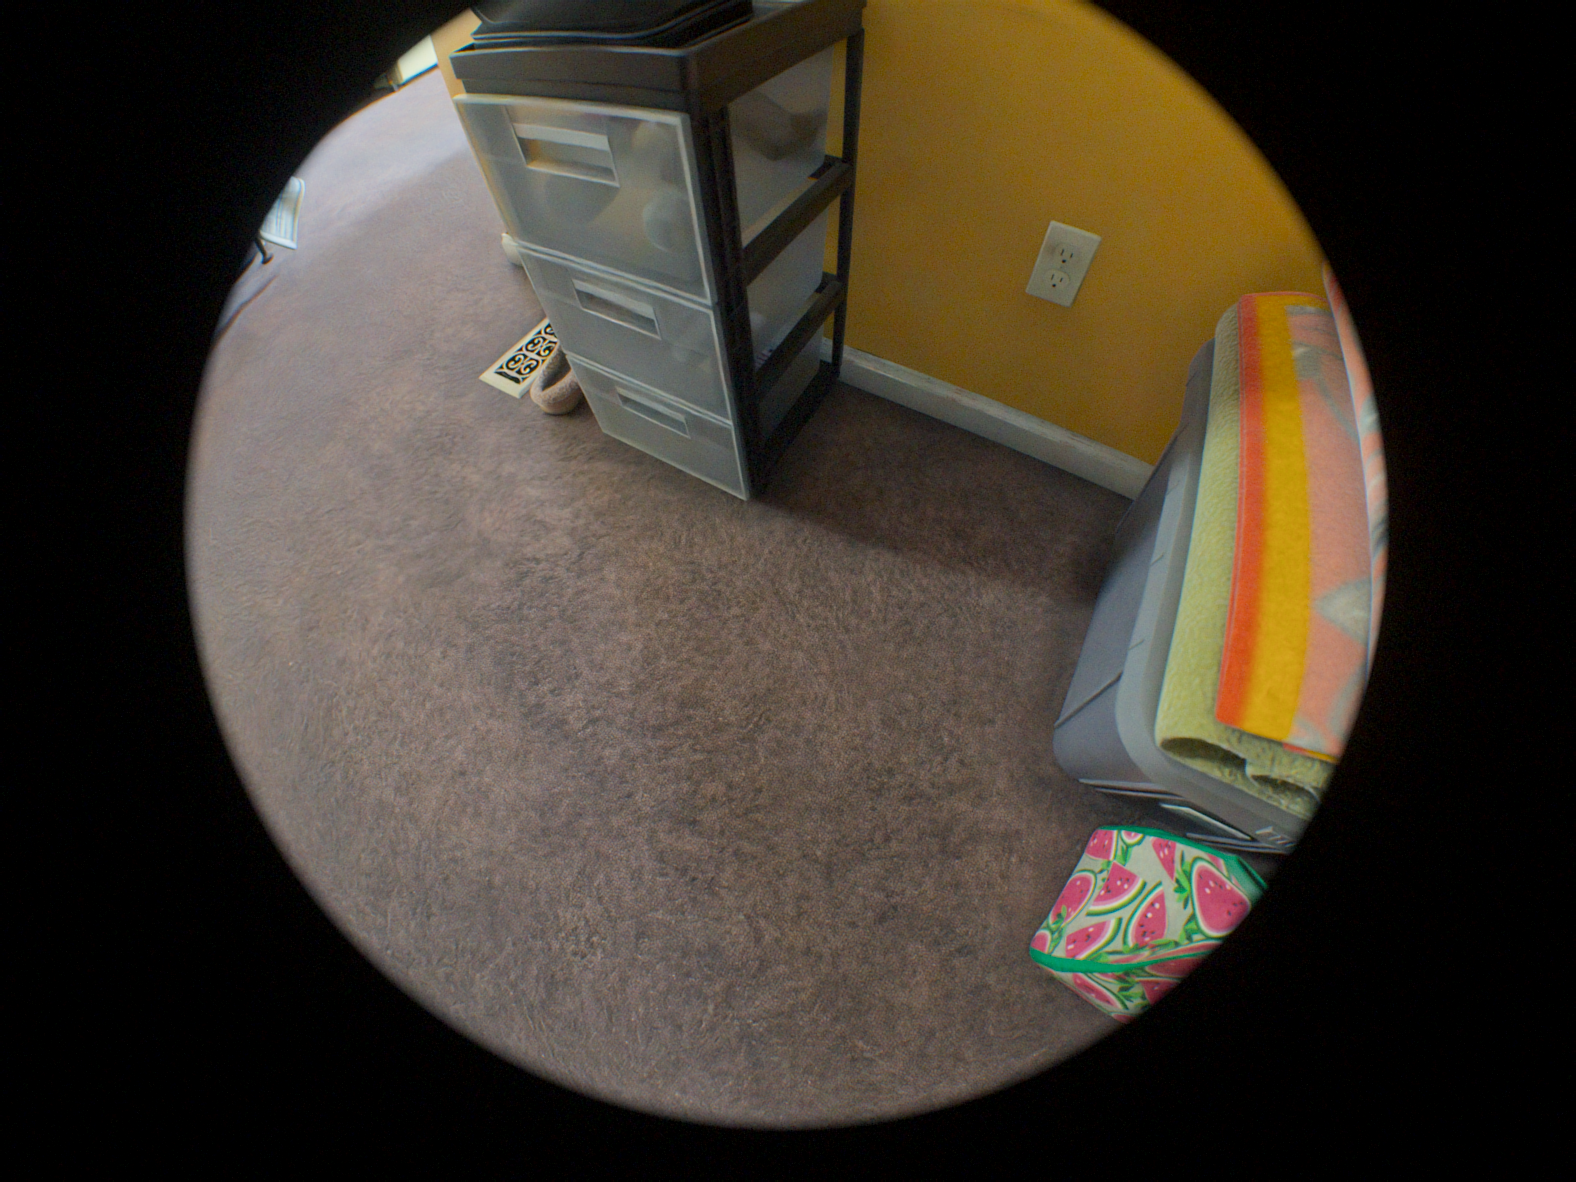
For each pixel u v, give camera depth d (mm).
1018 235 681
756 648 796
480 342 1181
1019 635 792
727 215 490
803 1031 550
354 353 1195
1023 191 632
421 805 687
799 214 602
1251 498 382
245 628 827
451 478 980
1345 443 364
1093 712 556
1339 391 393
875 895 627
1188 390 590
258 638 817
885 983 575
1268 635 317
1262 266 533
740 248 526
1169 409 754
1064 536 875
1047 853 639
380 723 746
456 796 694
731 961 593
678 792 697
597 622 824
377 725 744
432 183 1658
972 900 617
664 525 911
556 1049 533
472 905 622
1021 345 813
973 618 808
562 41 392
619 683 775
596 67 383
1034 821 661
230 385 1187
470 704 762
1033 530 883
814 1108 498
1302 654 299
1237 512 391
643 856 657
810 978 581
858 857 650
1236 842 507
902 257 802
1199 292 604
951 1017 550
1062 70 499
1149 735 379
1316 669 290
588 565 876
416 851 655
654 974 586
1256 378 447
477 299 1269
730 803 688
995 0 472
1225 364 508
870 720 738
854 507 917
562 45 394
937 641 792
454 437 1033
